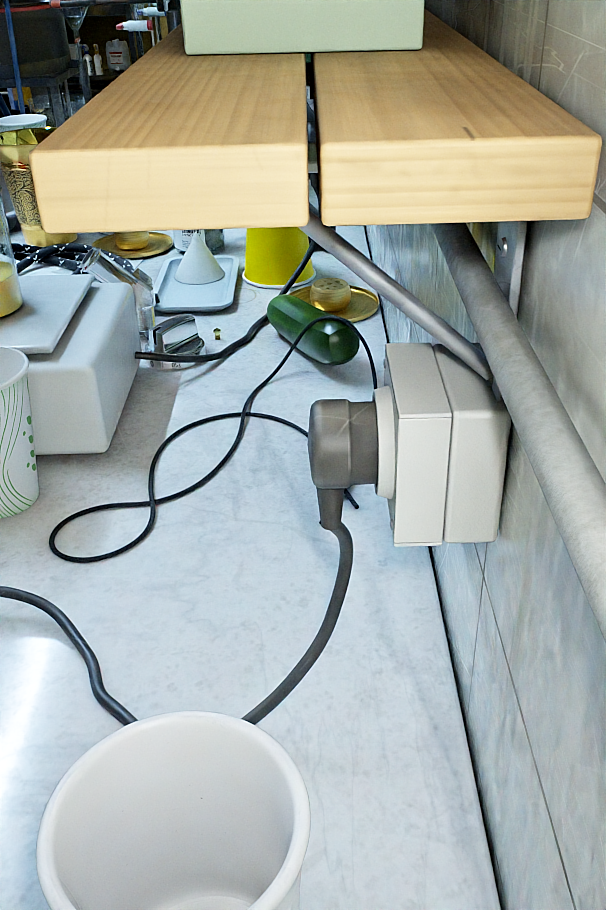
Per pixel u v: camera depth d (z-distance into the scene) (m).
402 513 0.353
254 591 0.545
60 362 0.639
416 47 0.350
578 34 0.243
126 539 0.595
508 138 0.211
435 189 0.217
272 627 0.517
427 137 0.213
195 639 0.510
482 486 0.346
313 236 0.311
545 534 0.291
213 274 1.008
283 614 0.526
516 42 0.314
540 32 0.282
